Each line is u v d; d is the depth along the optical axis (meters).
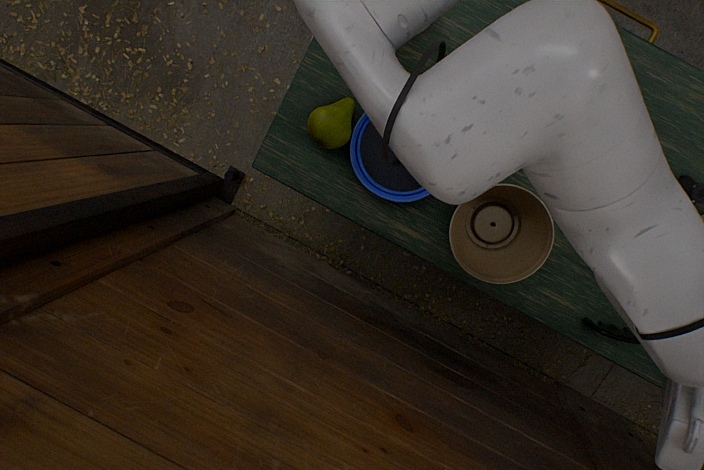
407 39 0.342
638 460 1.261
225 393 0.756
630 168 0.313
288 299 1.159
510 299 0.926
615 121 0.292
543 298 0.921
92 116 1.402
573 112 0.282
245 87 1.450
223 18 1.423
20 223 0.727
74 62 1.480
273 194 1.496
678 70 0.837
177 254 1.092
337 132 0.831
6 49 1.489
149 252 1.030
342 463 0.743
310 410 0.821
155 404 0.668
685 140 0.854
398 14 0.314
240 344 0.895
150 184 1.147
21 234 0.705
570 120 0.285
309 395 0.858
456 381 1.202
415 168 0.307
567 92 0.275
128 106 1.489
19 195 0.813
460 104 0.283
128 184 1.083
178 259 1.073
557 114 0.281
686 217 0.344
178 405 0.687
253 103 1.456
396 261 1.499
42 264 0.786
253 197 1.503
